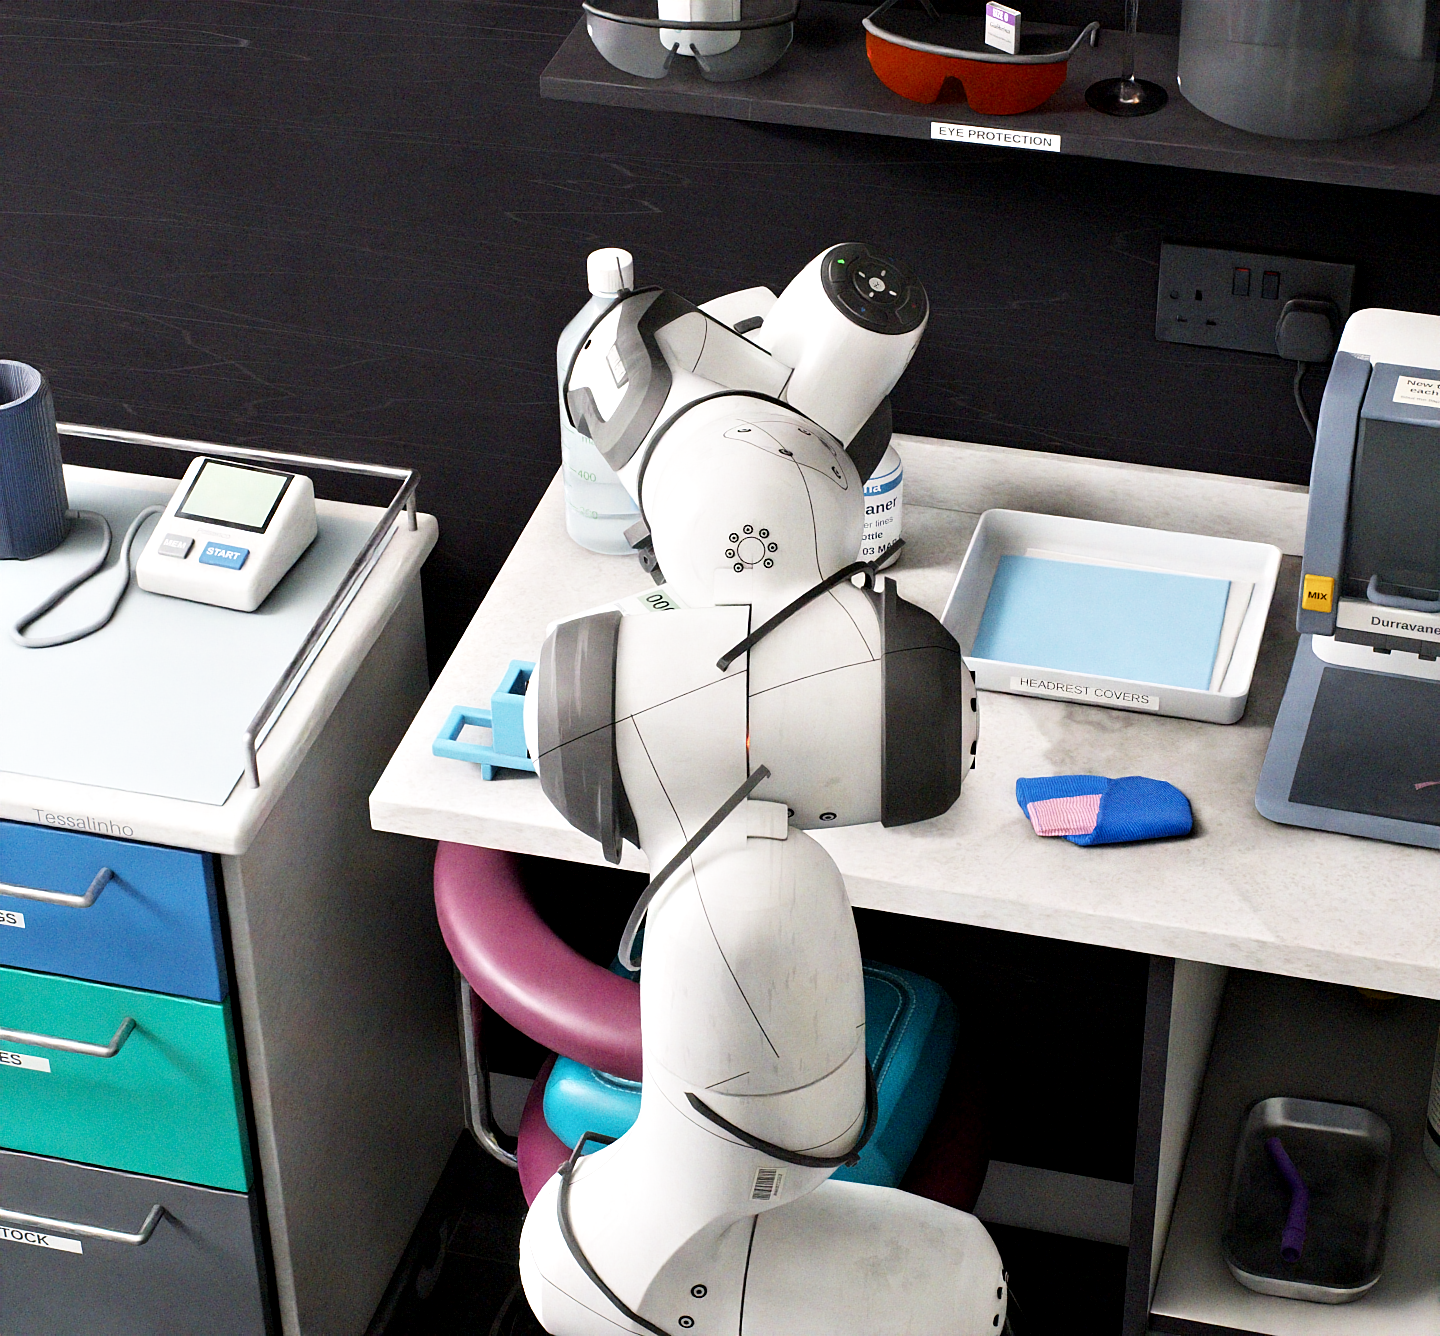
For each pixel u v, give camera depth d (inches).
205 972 101.73
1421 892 93.39
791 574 66.58
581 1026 95.00
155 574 106.66
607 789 64.76
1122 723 99.83
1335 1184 106.31
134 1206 108.64
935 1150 104.85
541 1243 70.91
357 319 111.57
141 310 113.68
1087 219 102.42
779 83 96.23
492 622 104.54
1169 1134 100.53
